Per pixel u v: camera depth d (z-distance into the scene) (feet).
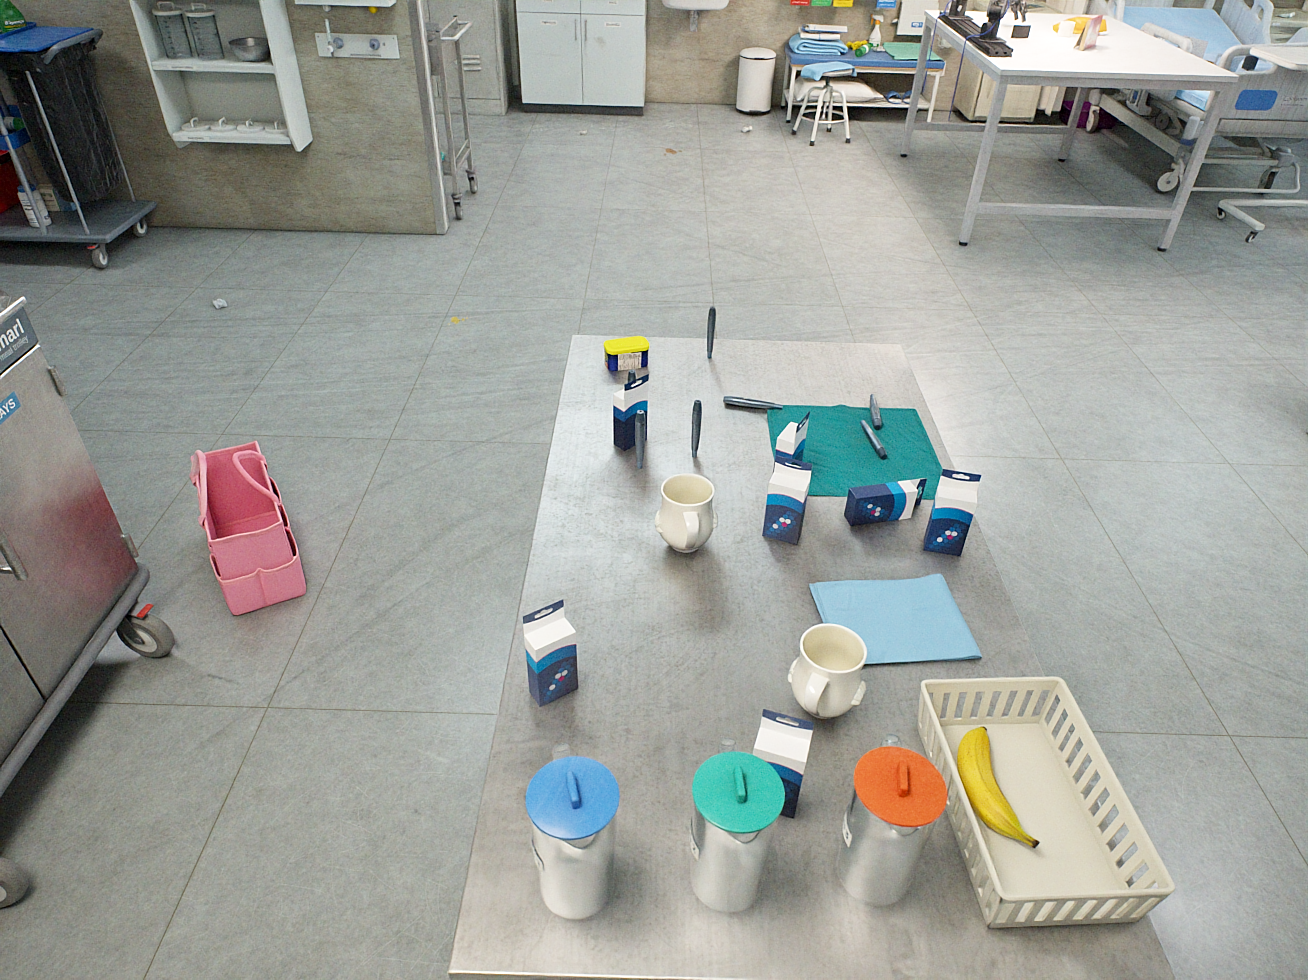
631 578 4.501
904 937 3.081
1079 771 3.641
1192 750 7.124
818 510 4.981
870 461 5.370
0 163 14.200
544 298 13.492
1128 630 8.177
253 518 9.116
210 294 13.333
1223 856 6.392
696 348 6.469
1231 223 16.785
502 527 9.146
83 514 6.723
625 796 3.499
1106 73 13.814
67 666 6.589
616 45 20.727
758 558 4.645
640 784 3.544
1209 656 7.942
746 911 3.142
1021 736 3.758
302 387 11.259
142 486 9.554
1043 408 11.272
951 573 4.587
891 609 4.340
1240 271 14.952
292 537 8.267
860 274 14.485
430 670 7.603
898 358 6.420
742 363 6.307
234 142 13.727
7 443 5.912
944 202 17.347
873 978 2.969
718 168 18.706
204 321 12.633
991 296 13.924
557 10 20.307
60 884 6.027
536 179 17.872
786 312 13.301
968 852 3.328
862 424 5.625
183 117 13.983
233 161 14.712
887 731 3.779
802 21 21.706
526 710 3.823
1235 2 20.048
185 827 6.384
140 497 9.402
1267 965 5.783
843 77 21.771
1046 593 8.547
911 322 13.132
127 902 5.939
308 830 6.388
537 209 16.519
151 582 8.381
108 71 13.902
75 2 13.323
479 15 20.280
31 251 14.446
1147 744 7.161
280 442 10.275
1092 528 9.359
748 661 4.075
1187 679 7.721
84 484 6.724
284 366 11.671
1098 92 21.074
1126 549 9.098
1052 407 11.297
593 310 13.204
